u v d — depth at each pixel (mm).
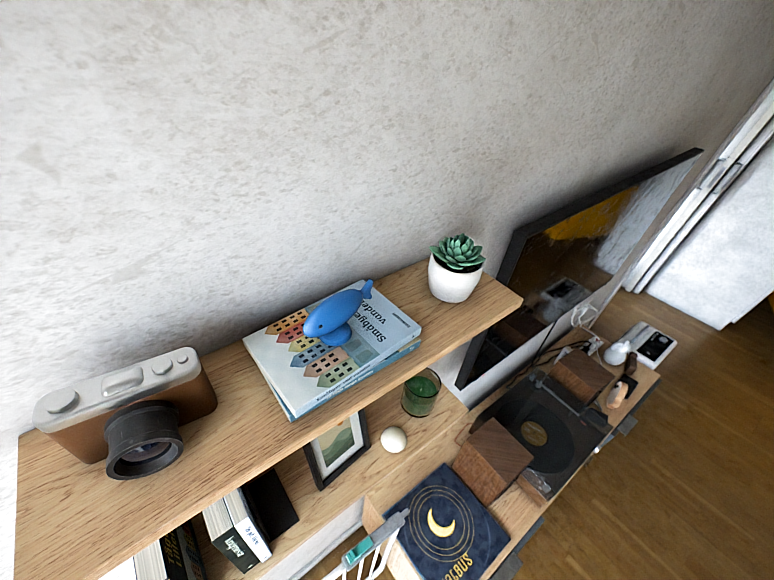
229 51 276
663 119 948
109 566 290
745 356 2532
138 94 258
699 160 1484
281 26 287
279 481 660
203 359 436
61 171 257
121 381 310
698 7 700
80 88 239
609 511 1710
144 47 246
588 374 1425
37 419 287
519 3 424
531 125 588
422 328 498
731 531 1691
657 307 2880
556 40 503
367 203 462
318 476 626
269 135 332
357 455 697
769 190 2262
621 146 882
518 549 1187
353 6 312
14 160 240
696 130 1195
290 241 421
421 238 584
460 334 494
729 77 1069
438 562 1117
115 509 312
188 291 376
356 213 461
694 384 2316
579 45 542
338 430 639
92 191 274
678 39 728
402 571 1237
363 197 452
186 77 269
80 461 340
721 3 750
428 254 626
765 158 2228
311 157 373
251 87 300
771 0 906
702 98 1036
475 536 1176
